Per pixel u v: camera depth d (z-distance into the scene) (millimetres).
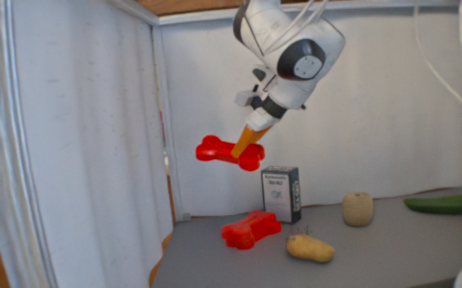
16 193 338
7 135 330
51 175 449
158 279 839
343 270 794
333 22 1127
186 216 1183
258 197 1212
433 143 1176
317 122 1166
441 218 970
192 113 1168
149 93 1046
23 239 340
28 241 345
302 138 1184
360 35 1124
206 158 936
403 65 1139
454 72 1133
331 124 1166
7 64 317
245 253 931
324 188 1193
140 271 761
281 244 959
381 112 1155
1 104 325
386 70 1139
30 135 418
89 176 580
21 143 339
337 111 1167
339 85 1157
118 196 717
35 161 423
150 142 1028
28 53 420
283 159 1183
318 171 1191
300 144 1186
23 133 339
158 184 1058
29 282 348
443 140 1175
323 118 1162
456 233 867
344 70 1150
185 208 1224
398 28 1124
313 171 1196
